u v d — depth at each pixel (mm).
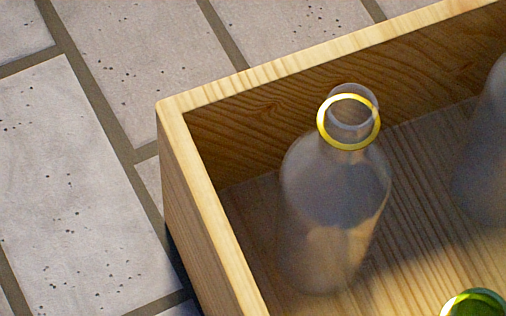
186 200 704
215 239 663
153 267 826
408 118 833
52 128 866
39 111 871
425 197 813
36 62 888
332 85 741
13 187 847
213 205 671
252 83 702
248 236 798
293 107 746
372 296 784
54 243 831
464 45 767
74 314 811
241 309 649
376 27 720
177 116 692
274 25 904
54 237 833
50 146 860
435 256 797
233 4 910
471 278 791
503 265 795
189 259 785
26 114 870
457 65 789
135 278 823
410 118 835
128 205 844
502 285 790
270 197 810
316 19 907
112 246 831
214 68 890
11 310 812
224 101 702
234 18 905
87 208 842
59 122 868
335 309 780
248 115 731
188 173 678
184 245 784
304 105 750
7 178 849
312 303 781
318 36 901
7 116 869
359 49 714
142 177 853
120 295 817
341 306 781
